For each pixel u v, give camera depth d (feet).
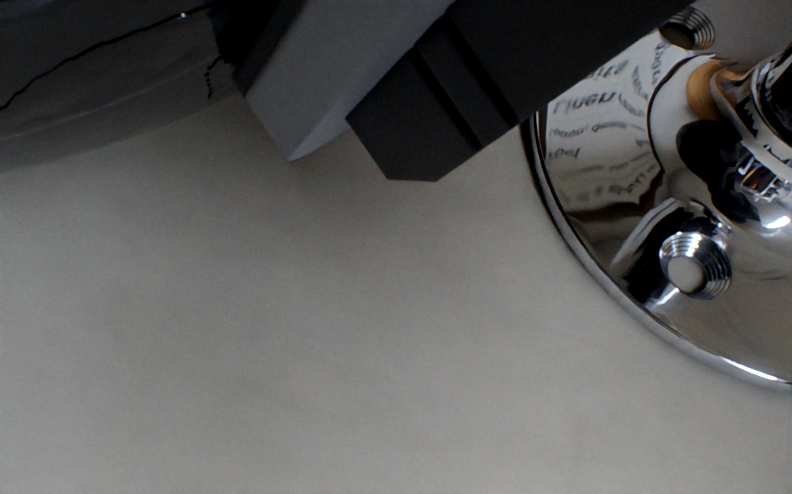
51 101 0.170
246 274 0.343
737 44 0.448
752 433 0.352
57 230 0.337
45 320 0.319
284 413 0.319
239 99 0.383
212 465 0.305
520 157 0.398
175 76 0.186
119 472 0.298
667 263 0.381
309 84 0.173
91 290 0.328
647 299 0.363
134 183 0.353
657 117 0.410
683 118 0.407
